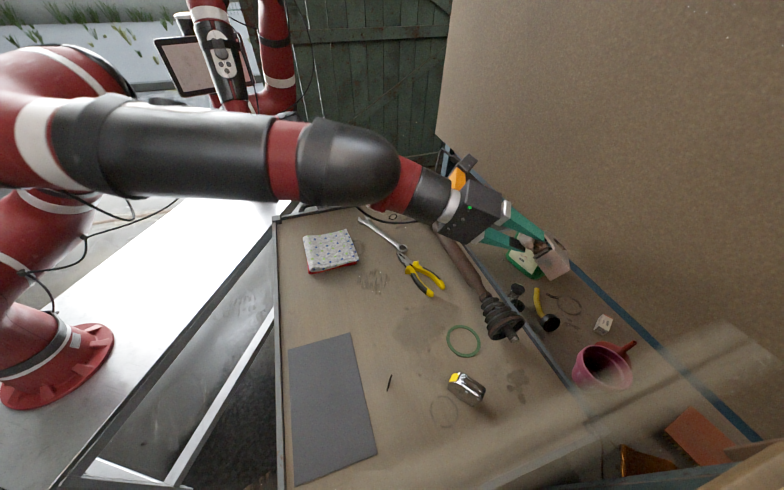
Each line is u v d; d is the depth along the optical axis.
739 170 0.310
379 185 0.279
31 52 0.307
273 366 1.174
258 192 0.262
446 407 0.540
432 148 2.280
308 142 0.249
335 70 1.674
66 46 0.342
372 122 1.968
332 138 0.254
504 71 0.616
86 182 0.251
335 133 0.258
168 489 0.778
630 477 0.459
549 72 0.510
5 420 0.581
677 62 0.340
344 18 1.516
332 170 0.257
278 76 0.918
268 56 0.868
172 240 0.981
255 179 0.252
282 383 0.569
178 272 0.874
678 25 0.333
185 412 1.049
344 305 0.707
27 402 0.597
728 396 0.363
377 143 0.272
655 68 0.362
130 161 0.238
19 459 0.535
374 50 1.666
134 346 0.699
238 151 0.242
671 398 0.891
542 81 0.529
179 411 1.051
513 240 0.472
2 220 0.480
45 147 0.233
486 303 0.631
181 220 1.061
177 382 1.127
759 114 0.289
